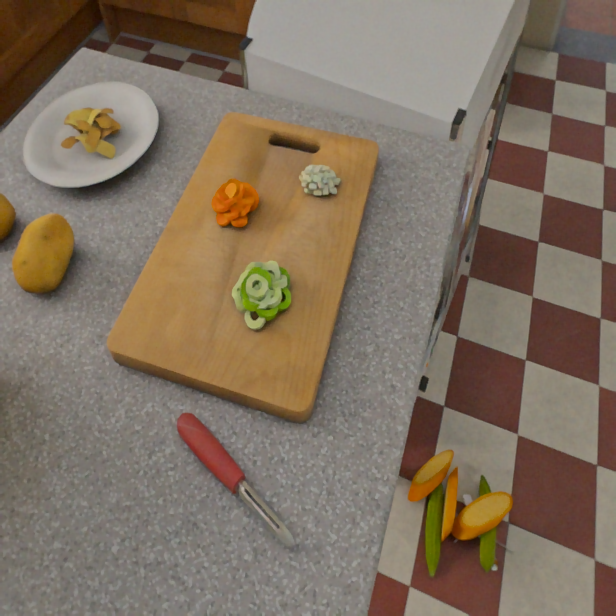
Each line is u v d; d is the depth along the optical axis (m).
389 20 0.913
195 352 0.553
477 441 1.370
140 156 0.756
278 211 0.658
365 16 0.923
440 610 1.166
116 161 0.734
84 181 0.702
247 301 0.559
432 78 0.819
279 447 0.516
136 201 0.707
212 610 0.442
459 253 1.289
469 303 1.603
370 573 0.453
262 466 0.507
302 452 0.513
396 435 0.519
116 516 0.486
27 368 0.574
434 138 0.755
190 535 0.475
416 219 0.672
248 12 2.089
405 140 0.755
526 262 1.680
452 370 1.483
